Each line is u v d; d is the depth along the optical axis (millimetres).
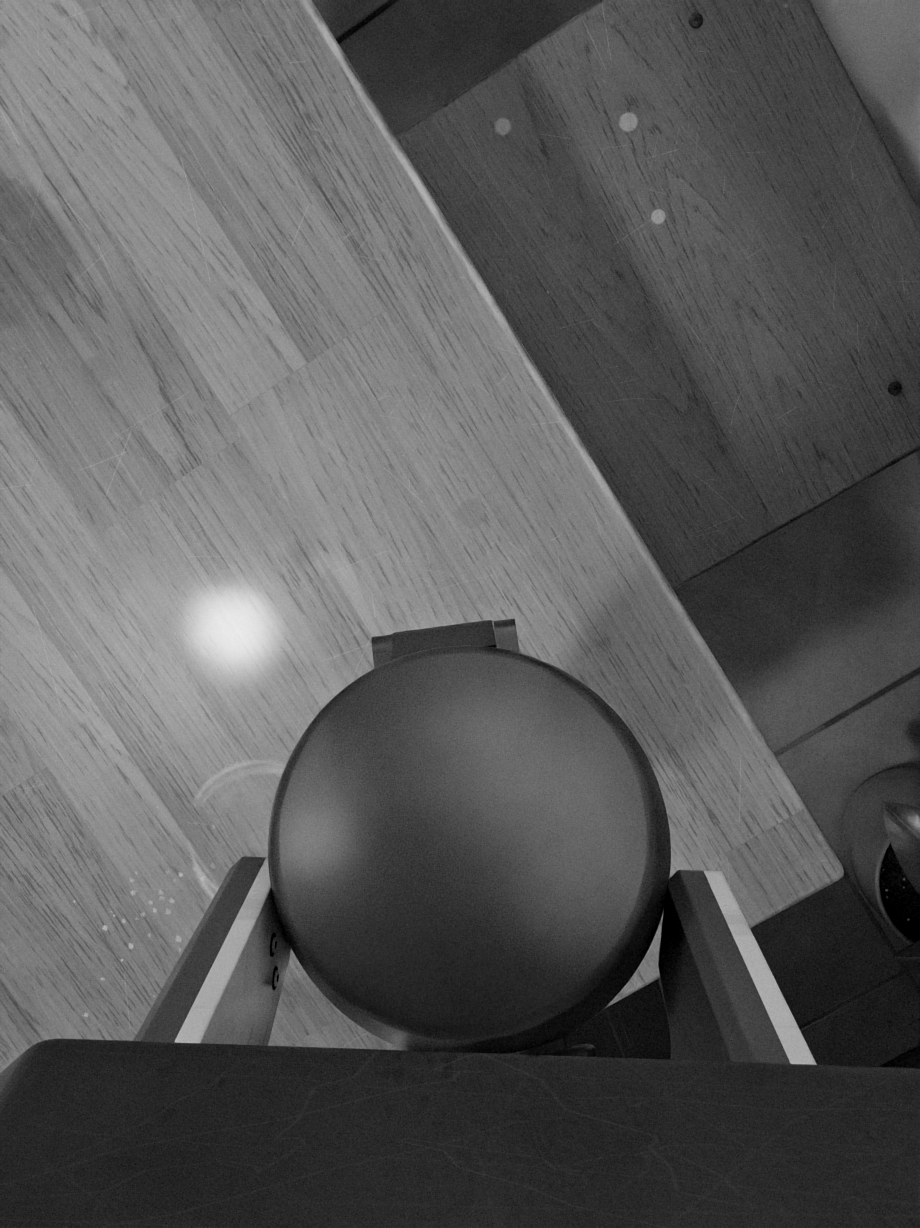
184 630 489
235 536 480
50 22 451
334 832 143
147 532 483
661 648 475
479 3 1133
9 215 465
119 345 470
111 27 450
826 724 1230
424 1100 94
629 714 481
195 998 124
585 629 476
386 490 473
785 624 1214
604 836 142
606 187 724
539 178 726
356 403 467
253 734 495
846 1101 94
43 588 490
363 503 474
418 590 479
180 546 483
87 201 462
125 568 486
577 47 711
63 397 476
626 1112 93
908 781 1135
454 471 469
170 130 455
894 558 1195
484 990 136
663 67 710
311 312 463
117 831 507
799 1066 98
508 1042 142
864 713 1224
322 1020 515
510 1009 136
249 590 484
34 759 504
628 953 142
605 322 738
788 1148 89
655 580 471
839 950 1271
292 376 467
